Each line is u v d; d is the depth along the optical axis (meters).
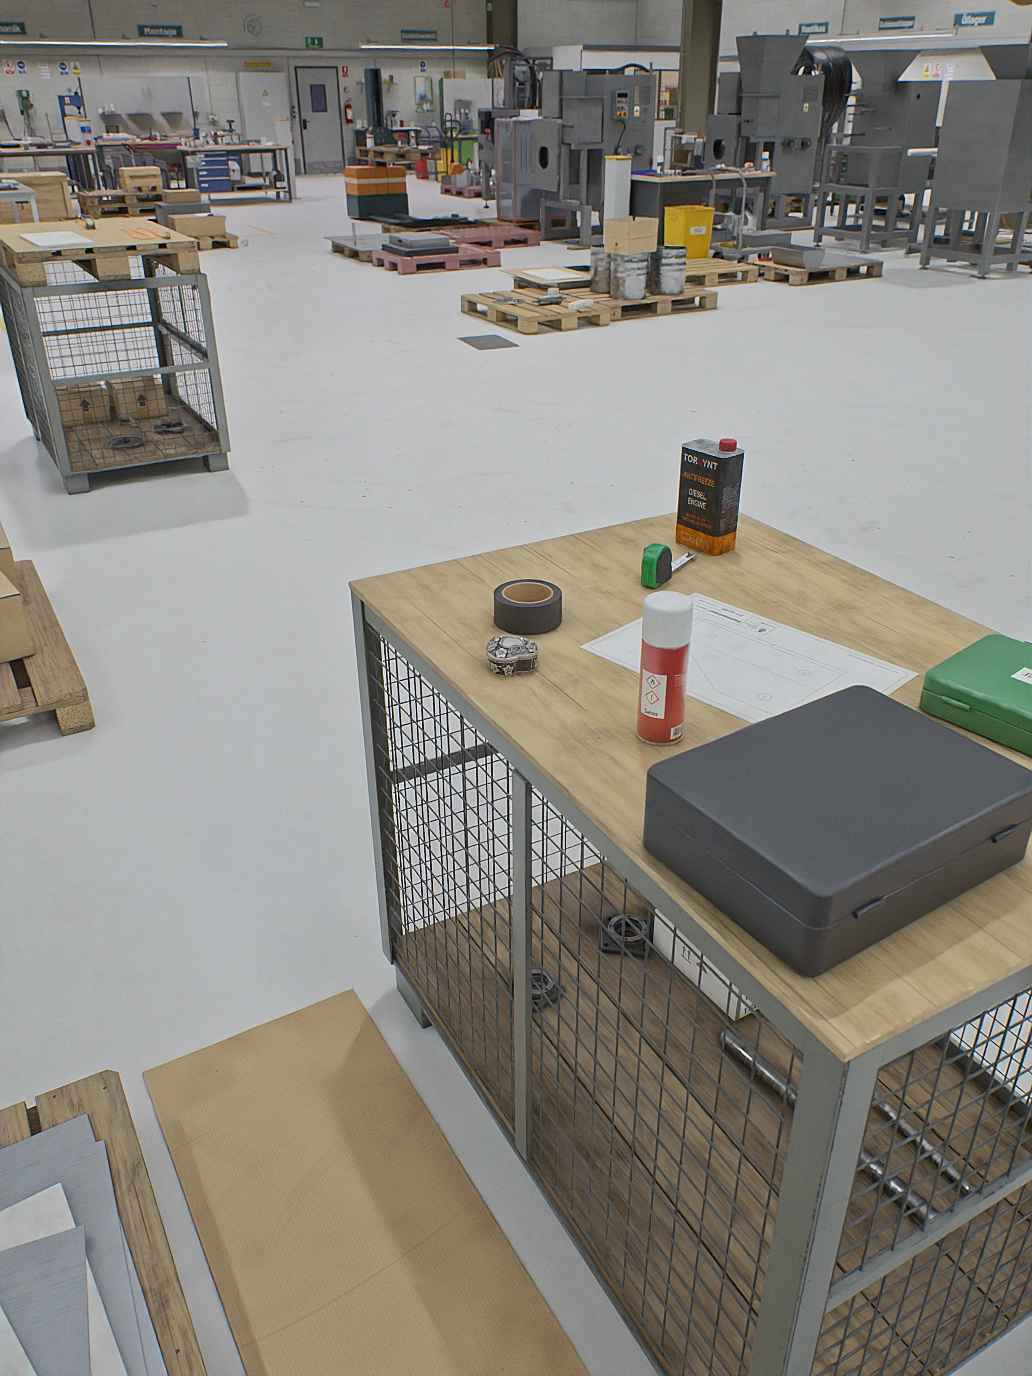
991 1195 1.332
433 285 10.811
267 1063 2.212
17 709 3.230
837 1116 1.035
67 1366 1.533
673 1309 1.635
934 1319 1.621
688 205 11.607
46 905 2.651
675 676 1.397
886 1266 1.260
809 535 4.800
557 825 2.929
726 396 6.936
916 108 12.122
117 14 21.379
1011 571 4.439
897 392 7.010
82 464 5.298
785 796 1.153
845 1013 1.030
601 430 6.266
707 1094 1.983
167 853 2.828
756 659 1.661
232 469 5.655
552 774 1.388
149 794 3.064
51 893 2.690
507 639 1.629
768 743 1.246
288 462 5.756
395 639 1.806
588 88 12.839
